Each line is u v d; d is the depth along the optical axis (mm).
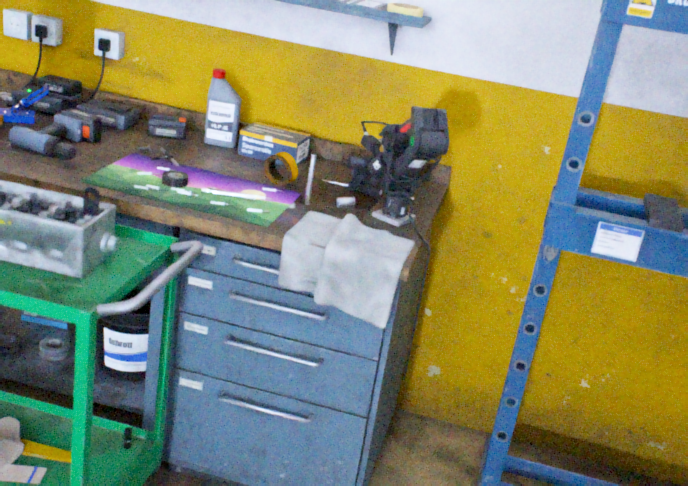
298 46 2727
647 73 2510
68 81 2780
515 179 2709
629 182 2630
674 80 2500
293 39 2723
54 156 2430
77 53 2917
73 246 1952
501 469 2552
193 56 2822
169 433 2517
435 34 2613
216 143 2744
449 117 2691
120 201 2239
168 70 2860
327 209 2384
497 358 2942
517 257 2798
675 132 2548
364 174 2453
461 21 2582
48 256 1989
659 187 2614
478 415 3037
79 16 2869
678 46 2466
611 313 2789
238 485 2590
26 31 2884
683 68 2483
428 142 2089
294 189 2491
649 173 2607
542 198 2710
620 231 2201
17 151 2442
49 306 1812
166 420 2518
